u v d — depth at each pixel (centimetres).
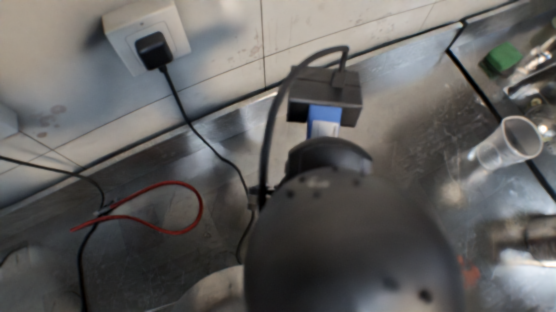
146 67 33.2
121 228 57.9
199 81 48.6
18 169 44.3
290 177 20.9
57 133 42.1
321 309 8.3
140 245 56.8
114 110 44.6
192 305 33.6
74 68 33.9
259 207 18.5
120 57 32.7
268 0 39.4
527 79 75.8
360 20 52.4
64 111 39.1
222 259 56.2
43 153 44.2
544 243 52.5
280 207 12.4
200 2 34.8
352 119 26.9
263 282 9.8
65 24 28.4
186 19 36.2
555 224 51.2
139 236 57.5
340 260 8.6
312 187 12.5
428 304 8.2
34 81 32.3
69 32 29.4
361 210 9.8
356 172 13.9
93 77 36.7
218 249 56.8
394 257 8.4
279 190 16.1
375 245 8.6
